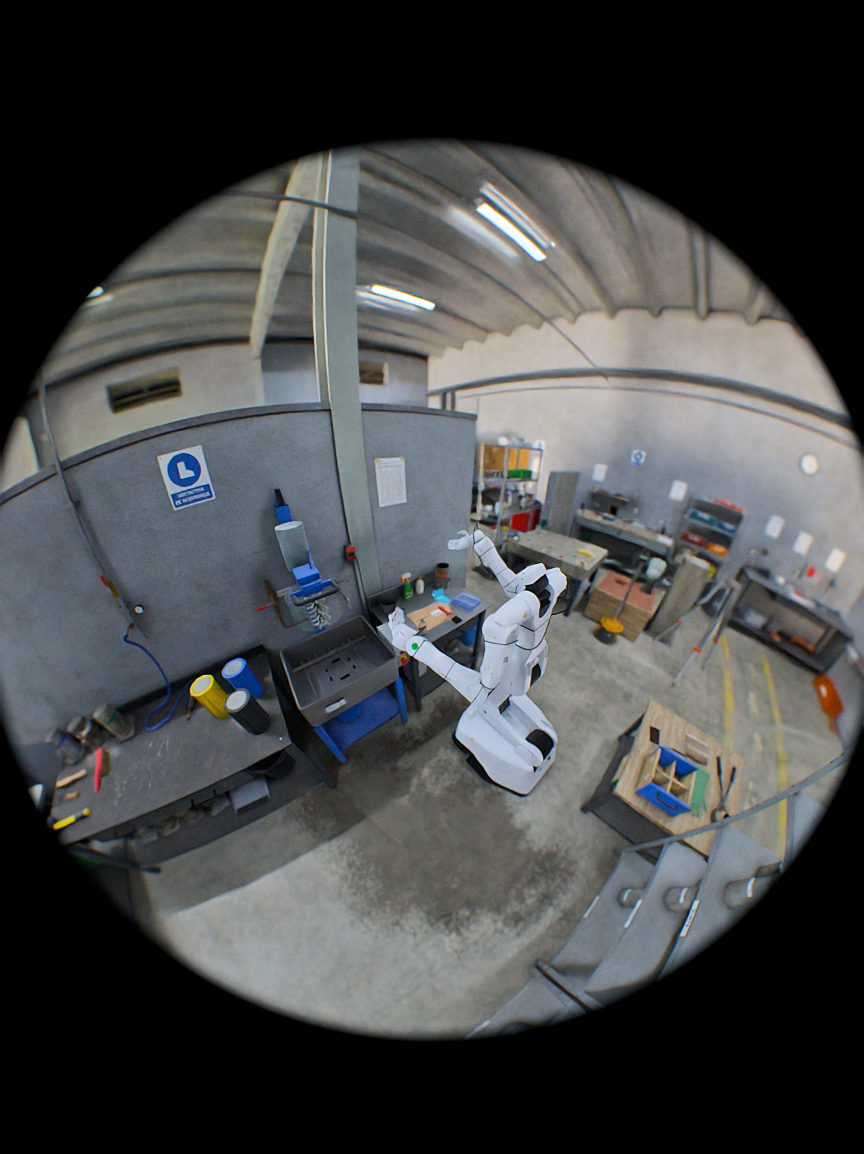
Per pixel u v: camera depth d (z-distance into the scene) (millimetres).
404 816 1158
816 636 1378
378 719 1561
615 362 2705
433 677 1878
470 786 1313
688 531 2924
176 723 811
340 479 1209
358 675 1392
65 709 493
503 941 550
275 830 989
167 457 652
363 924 629
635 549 3529
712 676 1765
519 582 877
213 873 659
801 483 1256
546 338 3305
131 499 607
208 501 848
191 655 1020
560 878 789
